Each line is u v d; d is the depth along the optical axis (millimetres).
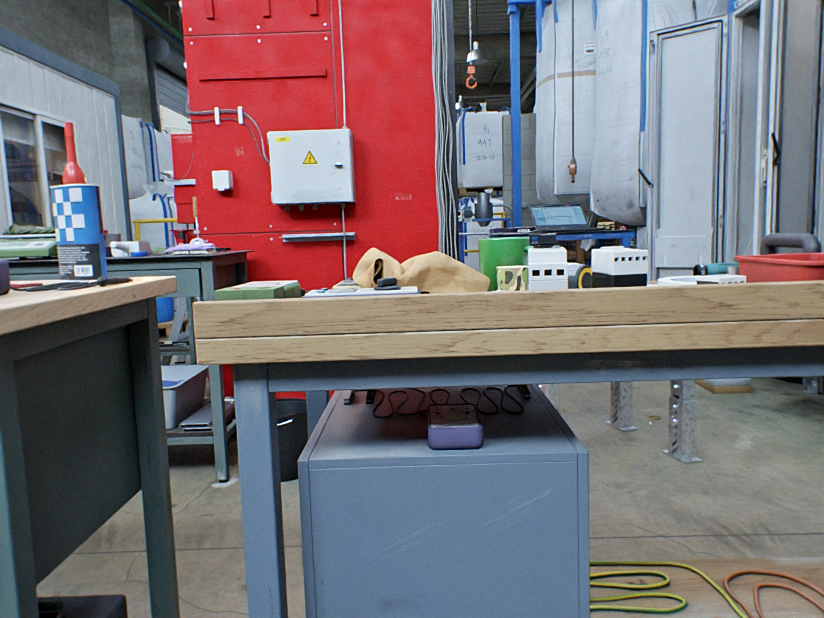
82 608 1178
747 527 1999
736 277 845
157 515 1259
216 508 2269
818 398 3383
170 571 1280
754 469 2456
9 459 803
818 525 2001
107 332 1147
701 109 4420
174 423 2518
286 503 2287
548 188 7280
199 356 738
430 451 843
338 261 2974
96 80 6246
